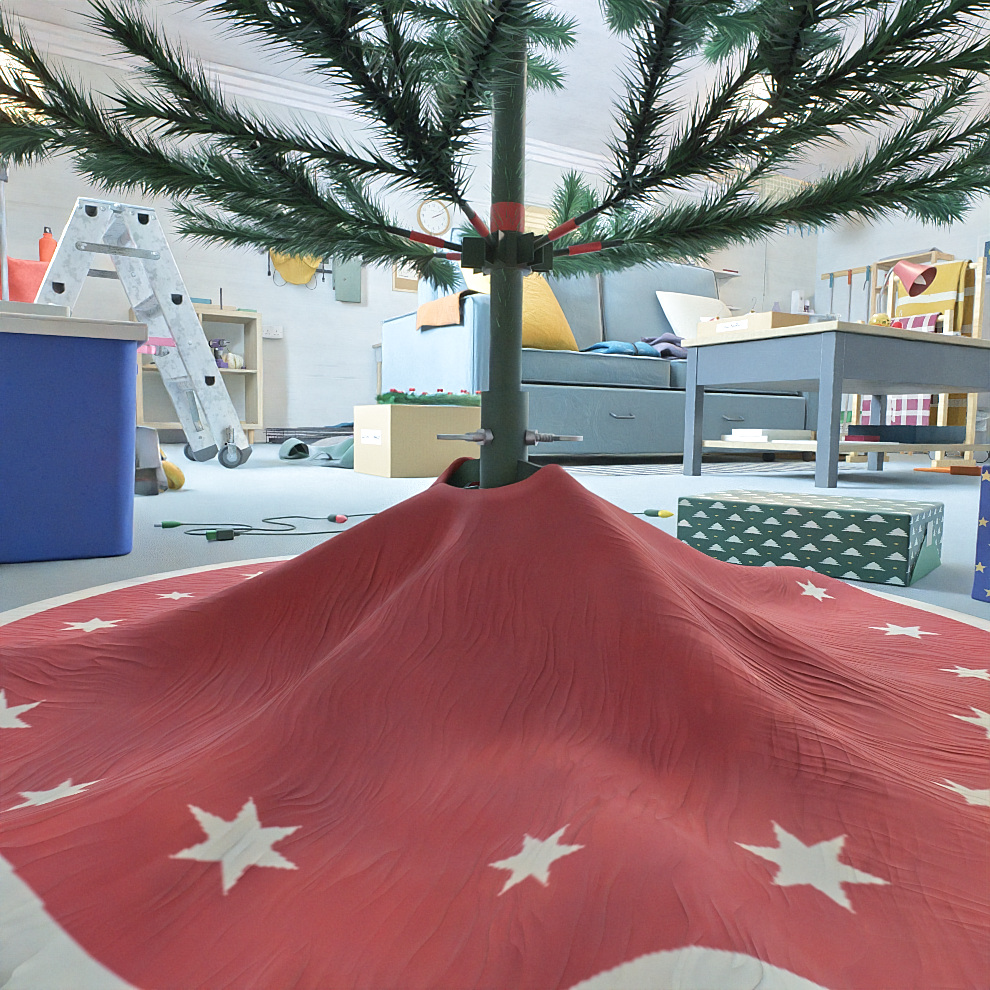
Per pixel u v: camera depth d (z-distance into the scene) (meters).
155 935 0.206
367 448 2.221
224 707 0.365
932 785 0.294
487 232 0.459
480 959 0.198
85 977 0.188
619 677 0.355
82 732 0.346
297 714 0.324
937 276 3.372
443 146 0.373
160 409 5.083
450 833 0.266
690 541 0.862
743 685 0.330
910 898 0.233
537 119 5.837
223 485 1.770
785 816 0.275
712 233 0.518
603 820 0.242
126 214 2.220
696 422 2.355
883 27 0.312
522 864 0.235
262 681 0.383
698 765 0.304
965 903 0.230
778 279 7.943
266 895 0.229
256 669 0.391
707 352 2.298
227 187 0.464
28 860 0.207
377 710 0.341
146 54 0.365
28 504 0.776
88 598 0.614
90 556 0.811
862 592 0.666
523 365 2.736
